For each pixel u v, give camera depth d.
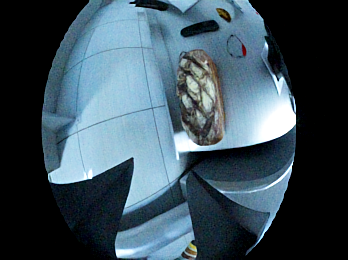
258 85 0.112
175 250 0.255
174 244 0.262
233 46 0.138
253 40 0.066
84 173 0.144
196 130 0.185
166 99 0.300
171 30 0.282
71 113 0.129
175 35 0.276
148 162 0.265
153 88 0.302
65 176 0.073
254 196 0.074
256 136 0.141
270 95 0.080
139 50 0.282
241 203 0.100
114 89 0.226
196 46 0.229
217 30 0.154
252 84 0.129
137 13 0.282
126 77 0.250
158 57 0.301
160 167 0.285
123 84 0.243
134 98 0.261
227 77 0.185
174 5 0.211
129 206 0.209
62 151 0.085
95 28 0.140
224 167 0.209
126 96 0.247
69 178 0.090
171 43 0.303
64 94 0.094
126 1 0.220
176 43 0.285
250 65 0.116
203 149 0.290
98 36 0.168
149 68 0.300
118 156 0.218
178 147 0.306
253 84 0.126
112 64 0.222
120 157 0.221
